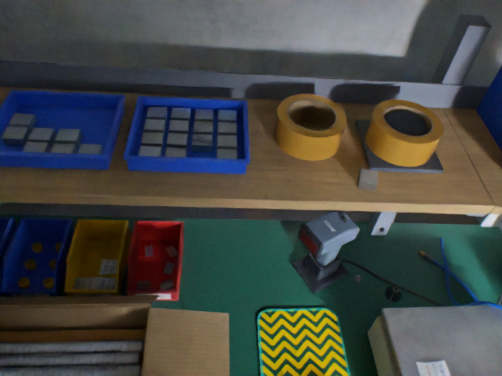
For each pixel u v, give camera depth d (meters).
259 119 0.741
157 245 1.031
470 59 0.743
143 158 0.611
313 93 0.776
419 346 0.805
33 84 0.739
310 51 0.859
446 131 0.763
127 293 0.944
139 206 1.182
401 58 0.878
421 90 0.780
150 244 1.031
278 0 0.781
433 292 1.012
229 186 0.629
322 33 0.832
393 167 0.675
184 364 0.694
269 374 0.848
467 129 0.772
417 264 1.063
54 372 0.711
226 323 0.760
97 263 0.984
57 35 0.813
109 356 0.735
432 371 0.768
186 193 0.612
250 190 0.627
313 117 0.734
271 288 0.983
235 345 0.886
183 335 0.726
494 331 0.839
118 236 1.025
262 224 1.106
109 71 0.726
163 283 0.957
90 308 0.740
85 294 0.906
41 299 0.797
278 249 1.057
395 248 1.090
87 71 0.725
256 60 0.869
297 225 1.113
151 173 0.633
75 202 0.604
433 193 0.655
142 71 0.729
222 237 1.067
